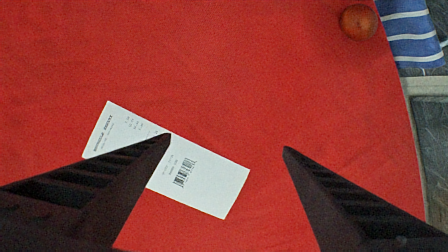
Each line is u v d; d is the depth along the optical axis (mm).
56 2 320
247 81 392
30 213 59
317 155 429
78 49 335
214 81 381
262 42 392
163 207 380
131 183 99
